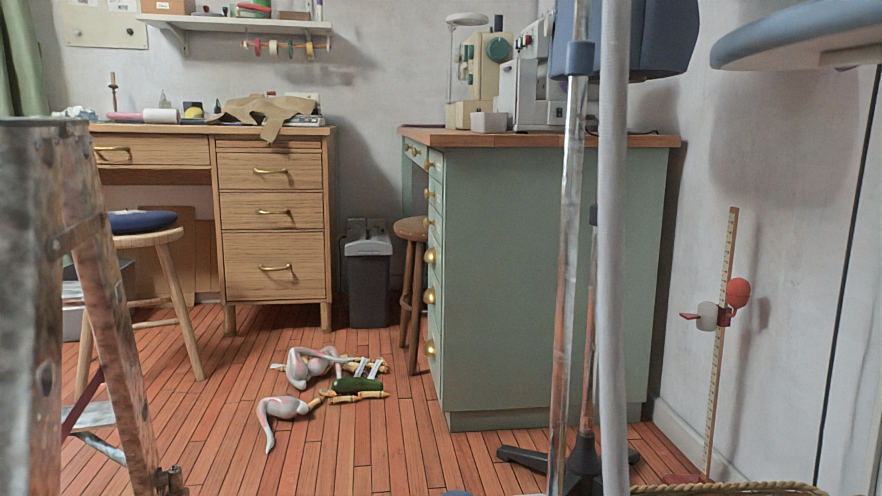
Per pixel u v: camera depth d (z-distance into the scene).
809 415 1.044
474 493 1.260
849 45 0.561
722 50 0.678
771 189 1.126
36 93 2.210
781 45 0.562
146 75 2.432
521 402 1.503
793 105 1.069
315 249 2.110
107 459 1.380
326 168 2.056
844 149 0.960
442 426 1.531
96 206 0.808
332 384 1.665
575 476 1.206
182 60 2.438
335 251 2.488
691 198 1.395
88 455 1.395
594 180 1.406
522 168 1.377
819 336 1.017
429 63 2.569
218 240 2.058
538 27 1.345
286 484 1.285
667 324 1.514
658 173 1.424
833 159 0.982
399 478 1.309
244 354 1.983
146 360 1.930
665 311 1.523
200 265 2.485
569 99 0.749
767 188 1.137
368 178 2.637
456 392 1.474
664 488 0.932
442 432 1.502
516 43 1.453
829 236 0.992
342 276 2.708
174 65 2.438
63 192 0.745
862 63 0.565
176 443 1.444
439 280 1.453
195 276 2.480
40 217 0.612
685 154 1.419
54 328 0.635
